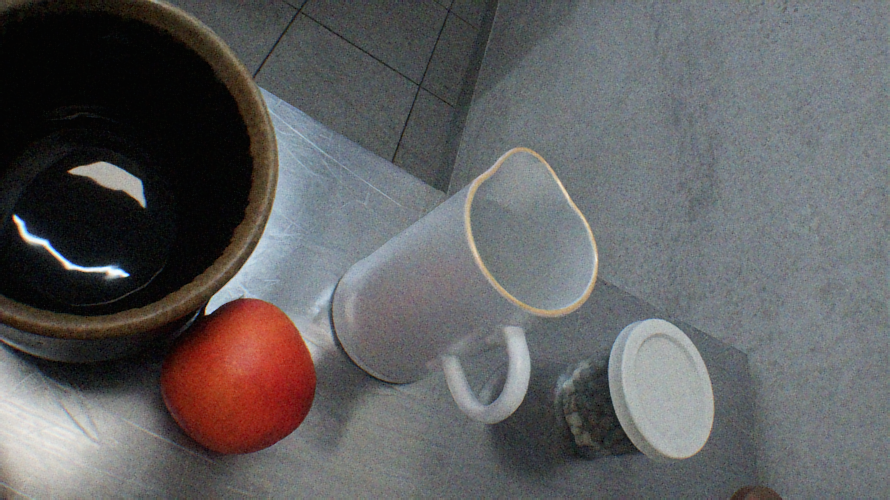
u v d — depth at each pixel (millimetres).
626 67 966
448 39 1797
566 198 223
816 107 576
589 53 1117
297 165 277
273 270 242
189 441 184
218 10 1269
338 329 244
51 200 179
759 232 560
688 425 281
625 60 982
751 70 695
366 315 227
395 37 1641
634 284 677
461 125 1529
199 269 193
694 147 715
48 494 143
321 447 217
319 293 252
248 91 178
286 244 253
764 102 648
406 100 1549
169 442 179
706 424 288
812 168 543
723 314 545
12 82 154
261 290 234
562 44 1257
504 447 274
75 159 190
